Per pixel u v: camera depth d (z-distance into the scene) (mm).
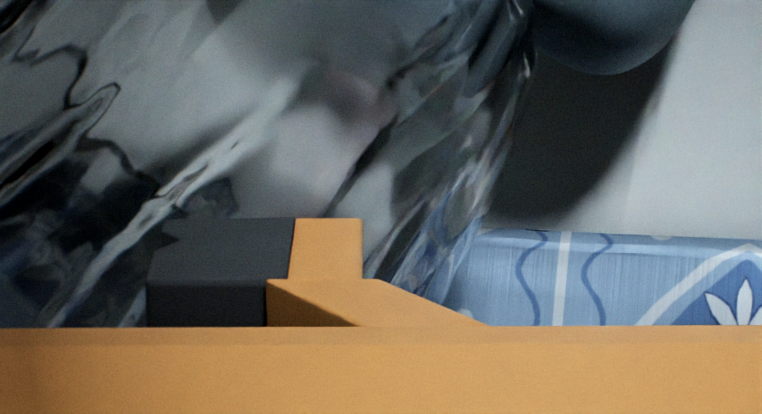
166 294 125
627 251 350
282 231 136
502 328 94
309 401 82
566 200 357
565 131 355
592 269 351
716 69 350
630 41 317
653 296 349
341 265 128
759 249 347
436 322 116
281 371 85
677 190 354
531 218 358
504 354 88
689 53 351
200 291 126
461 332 92
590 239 352
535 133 356
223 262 129
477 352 88
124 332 91
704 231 354
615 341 90
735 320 346
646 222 355
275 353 87
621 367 87
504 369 86
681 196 354
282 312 124
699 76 351
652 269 349
